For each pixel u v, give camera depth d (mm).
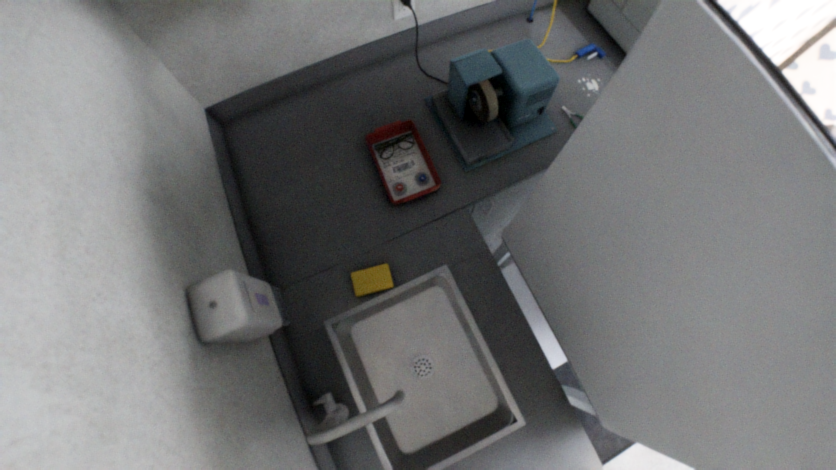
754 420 371
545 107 1148
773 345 318
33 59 423
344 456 872
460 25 1313
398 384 1115
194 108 1037
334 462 866
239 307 601
